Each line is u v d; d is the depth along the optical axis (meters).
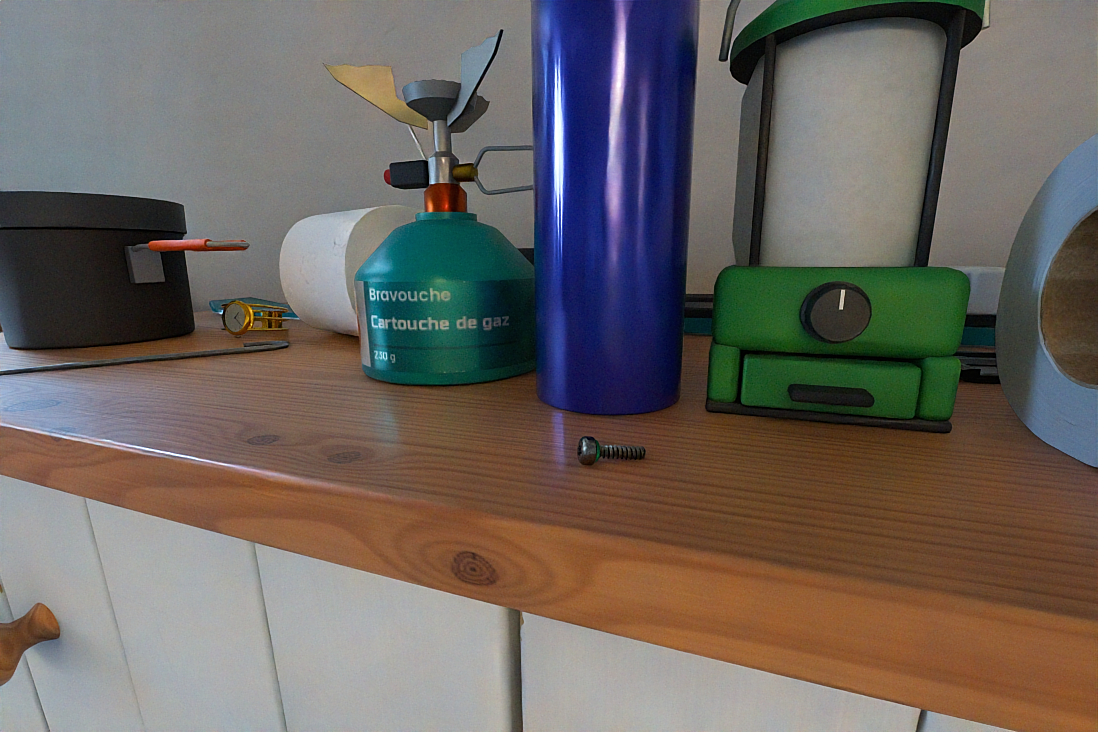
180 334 0.445
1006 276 0.201
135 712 0.241
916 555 0.109
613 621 0.121
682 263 0.207
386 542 0.142
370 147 0.632
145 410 0.221
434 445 0.177
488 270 0.254
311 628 0.177
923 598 0.096
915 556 0.108
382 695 0.172
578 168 0.188
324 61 0.557
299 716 0.192
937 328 0.176
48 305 0.372
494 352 0.262
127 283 0.397
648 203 0.189
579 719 0.144
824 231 0.185
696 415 0.208
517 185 0.618
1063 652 0.089
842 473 0.151
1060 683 0.090
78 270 0.374
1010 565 0.104
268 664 0.192
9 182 0.901
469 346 0.255
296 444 0.179
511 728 0.157
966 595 0.095
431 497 0.138
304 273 0.385
